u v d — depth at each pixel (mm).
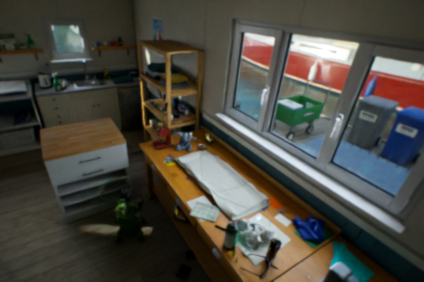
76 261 2332
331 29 1504
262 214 1905
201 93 2986
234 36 2274
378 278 1496
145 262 2360
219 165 2427
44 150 2298
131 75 4579
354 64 1476
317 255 1614
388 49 1297
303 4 1619
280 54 1914
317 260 1582
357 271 1524
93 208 2772
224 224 1800
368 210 1507
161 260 2386
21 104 4088
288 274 1489
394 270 1517
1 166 3535
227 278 2080
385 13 1258
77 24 3995
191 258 2421
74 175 2433
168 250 2486
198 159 2501
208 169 2368
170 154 2580
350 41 1465
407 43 1242
